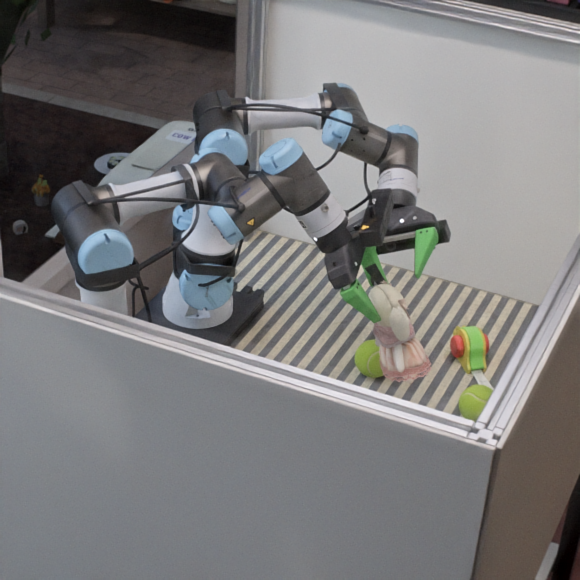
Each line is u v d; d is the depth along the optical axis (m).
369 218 1.846
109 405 1.444
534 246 2.483
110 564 1.581
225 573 1.498
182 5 3.213
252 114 2.142
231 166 1.907
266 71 2.549
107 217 1.799
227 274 2.153
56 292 2.926
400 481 1.317
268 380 1.327
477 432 1.276
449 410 2.247
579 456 2.027
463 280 2.589
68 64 2.798
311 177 1.842
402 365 1.926
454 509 1.304
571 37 2.226
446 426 1.276
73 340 1.419
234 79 3.620
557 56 2.279
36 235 2.866
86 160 2.983
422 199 2.539
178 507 1.477
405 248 2.122
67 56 2.785
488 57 2.336
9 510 1.616
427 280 2.602
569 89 2.299
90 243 1.749
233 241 1.845
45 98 5.159
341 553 1.402
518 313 2.515
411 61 2.406
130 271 1.786
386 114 2.482
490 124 2.399
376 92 2.468
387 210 1.873
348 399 1.306
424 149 2.484
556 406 1.568
